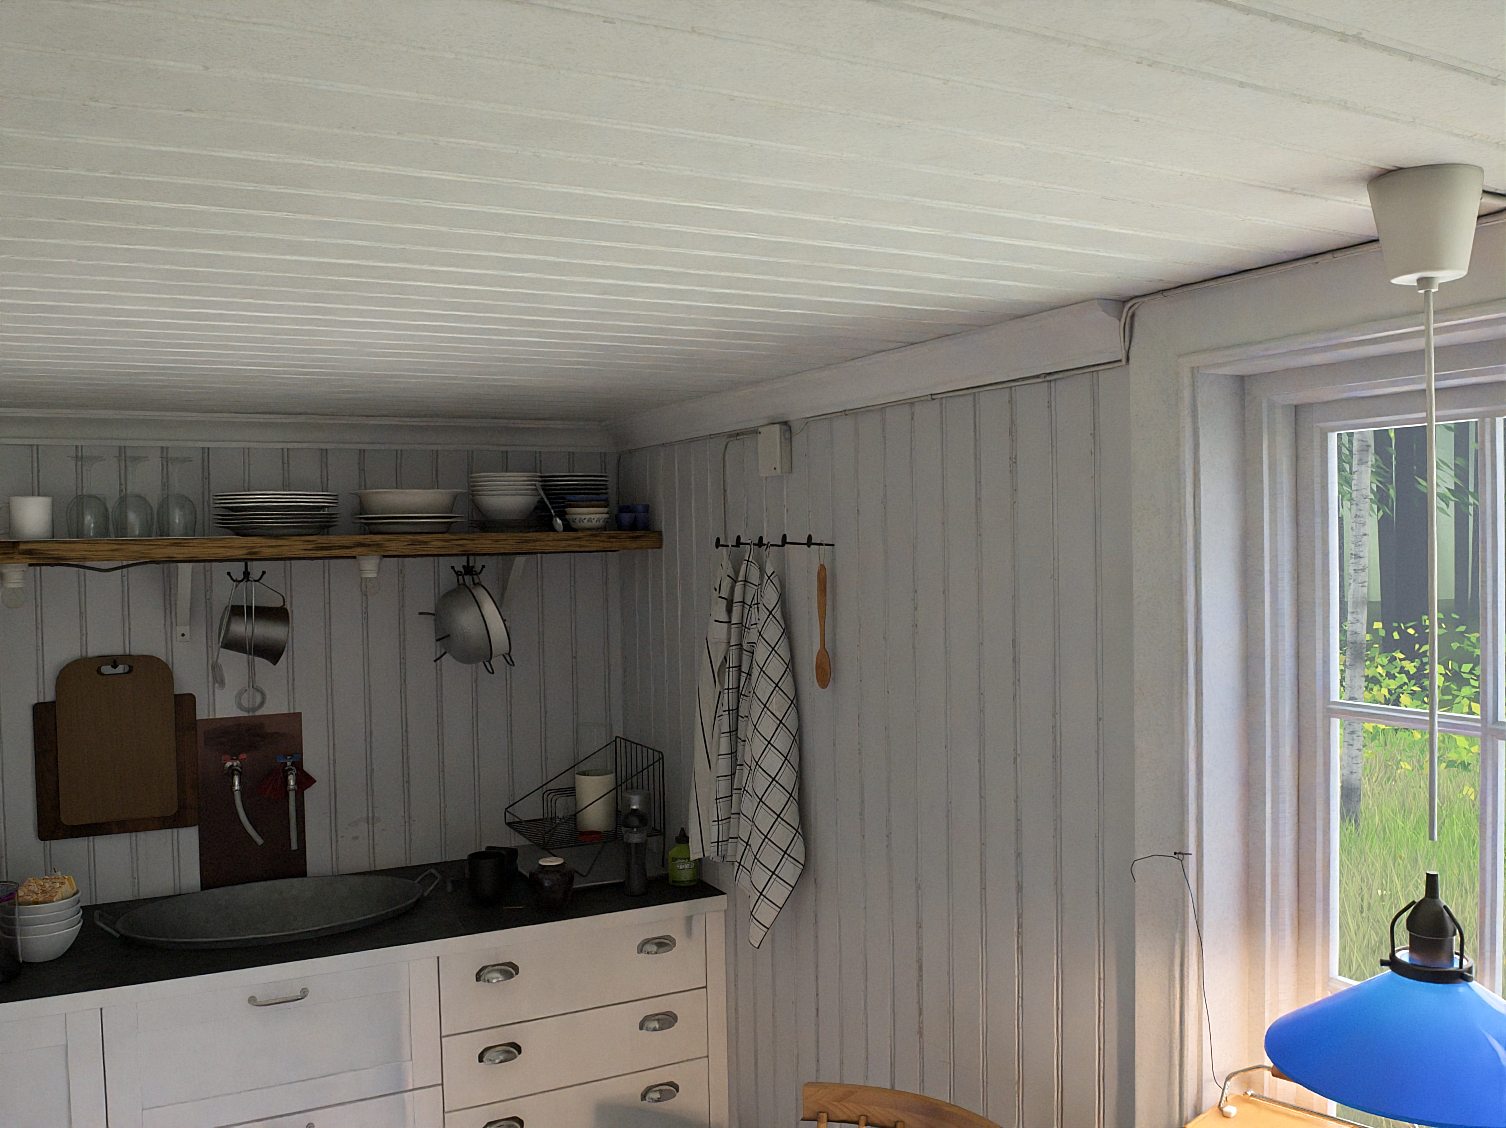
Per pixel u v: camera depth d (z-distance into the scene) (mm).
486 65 792
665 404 2844
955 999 2058
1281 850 1597
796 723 2477
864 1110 1942
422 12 709
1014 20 742
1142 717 1652
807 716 2472
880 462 2222
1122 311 1640
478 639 2923
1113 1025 1731
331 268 1369
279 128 901
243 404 2663
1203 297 1542
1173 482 1597
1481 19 730
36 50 745
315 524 2731
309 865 2977
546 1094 2626
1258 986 1610
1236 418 1606
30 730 2702
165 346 1868
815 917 2461
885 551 2215
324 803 2993
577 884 2893
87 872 2755
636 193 1107
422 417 3030
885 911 2239
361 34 740
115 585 2781
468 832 3154
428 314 1664
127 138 911
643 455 3178
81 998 2209
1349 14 726
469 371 2233
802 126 926
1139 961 1660
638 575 3225
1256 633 1606
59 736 2702
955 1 708
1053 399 1819
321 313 1639
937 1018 2104
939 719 2083
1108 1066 1741
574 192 1093
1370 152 998
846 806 2350
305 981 2401
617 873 2985
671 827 3076
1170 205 1166
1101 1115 1755
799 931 2520
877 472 2231
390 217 1160
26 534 2459
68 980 2265
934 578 2087
